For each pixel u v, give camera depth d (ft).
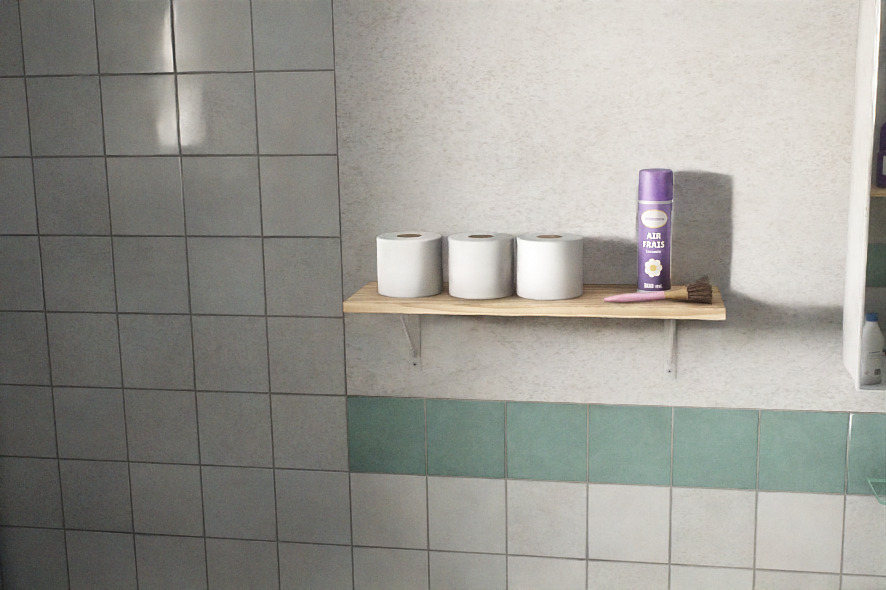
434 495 6.896
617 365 6.561
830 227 6.200
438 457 6.843
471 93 6.415
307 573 7.152
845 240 6.199
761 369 6.415
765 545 6.582
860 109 5.867
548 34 6.276
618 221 6.402
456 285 6.144
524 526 6.829
